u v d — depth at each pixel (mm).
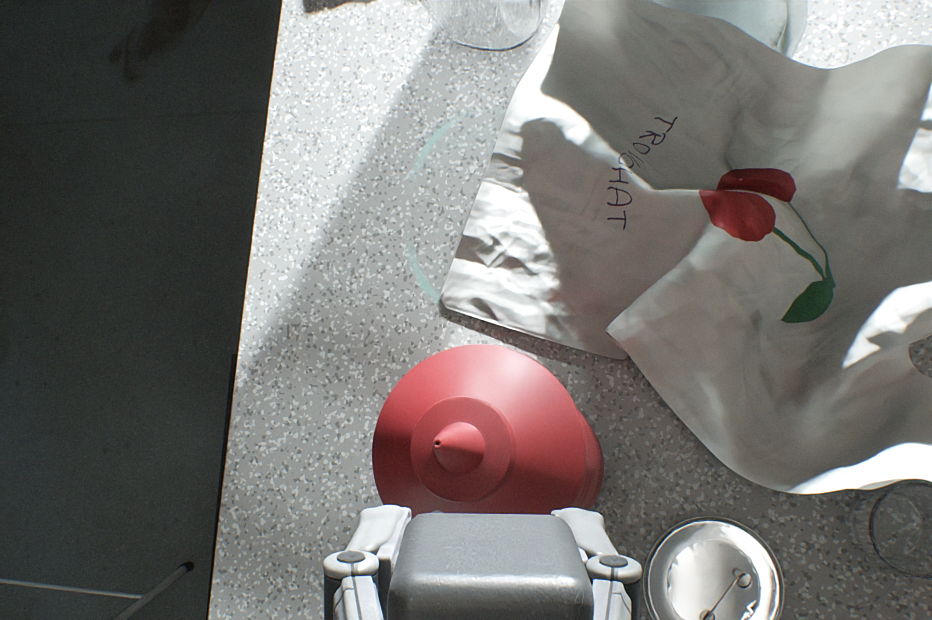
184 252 1601
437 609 84
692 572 427
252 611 480
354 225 521
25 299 1664
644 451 451
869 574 412
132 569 1479
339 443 491
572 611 84
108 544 1501
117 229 1649
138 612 1458
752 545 422
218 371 1528
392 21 548
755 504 432
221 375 1524
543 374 285
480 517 106
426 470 263
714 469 440
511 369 284
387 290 506
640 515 444
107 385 1575
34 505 1554
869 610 408
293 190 536
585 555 174
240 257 1570
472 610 84
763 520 429
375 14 552
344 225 522
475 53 528
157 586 1352
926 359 428
